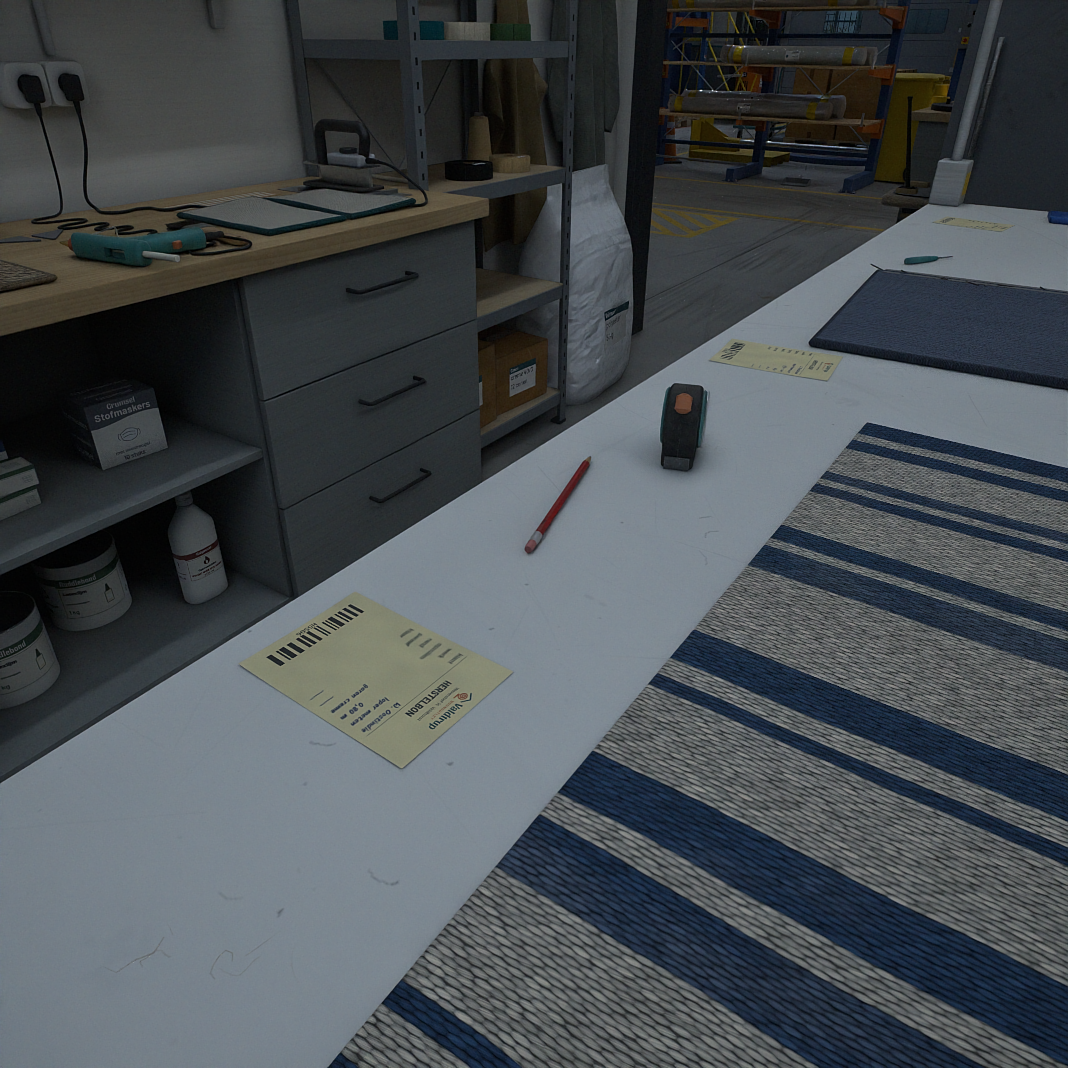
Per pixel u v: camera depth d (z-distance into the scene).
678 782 0.434
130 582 1.885
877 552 0.631
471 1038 0.322
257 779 0.440
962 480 0.736
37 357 1.762
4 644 1.477
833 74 9.207
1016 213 1.919
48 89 1.619
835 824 0.412
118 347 1.799
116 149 1.805
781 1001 0.336
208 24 1.892
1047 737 0.465
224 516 1.850
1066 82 2.510
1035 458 0.787
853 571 0.609
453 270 1.939
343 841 0.406
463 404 2.131
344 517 1.881
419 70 1.914
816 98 7.780
